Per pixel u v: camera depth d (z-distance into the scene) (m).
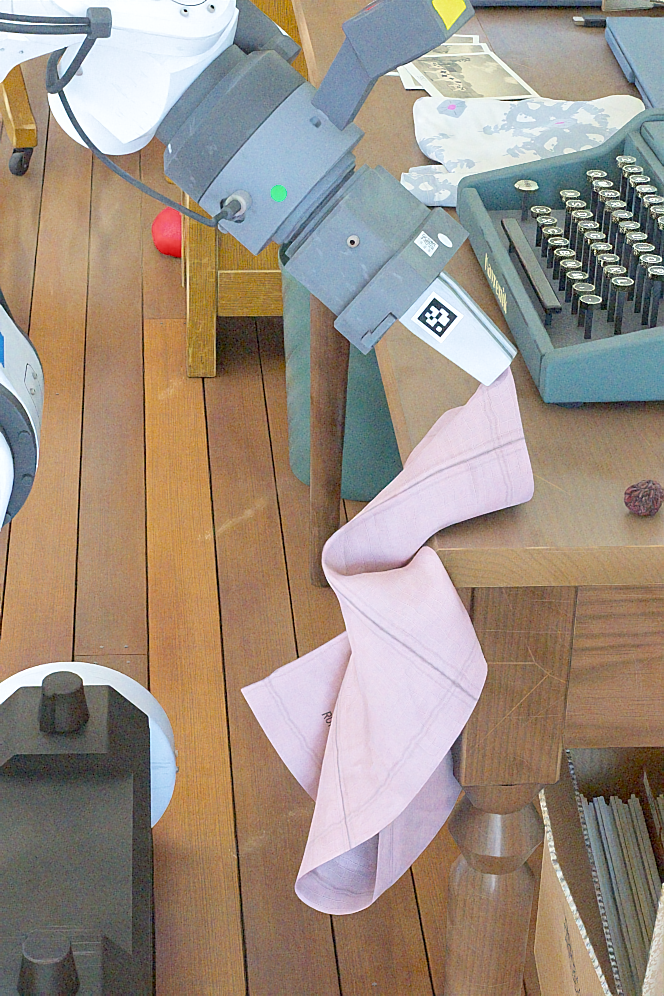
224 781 2.216
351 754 1.222
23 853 1.794
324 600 2.534
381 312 1.126
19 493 1.552
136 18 1.100
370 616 1.135
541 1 2.052
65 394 2.993
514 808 1.292
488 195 1.541
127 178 1.124
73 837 1.815
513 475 1.167
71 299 3.280
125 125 1.168
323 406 2.442
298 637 2.462
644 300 1.367
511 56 1.927
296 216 1.149
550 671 1.237
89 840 1.812
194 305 2.999
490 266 1.437
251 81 1.133
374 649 1.143
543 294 1.365
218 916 2.030
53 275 3.359
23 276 3.352
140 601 2.520
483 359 1.176
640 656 1.246
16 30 1.057
